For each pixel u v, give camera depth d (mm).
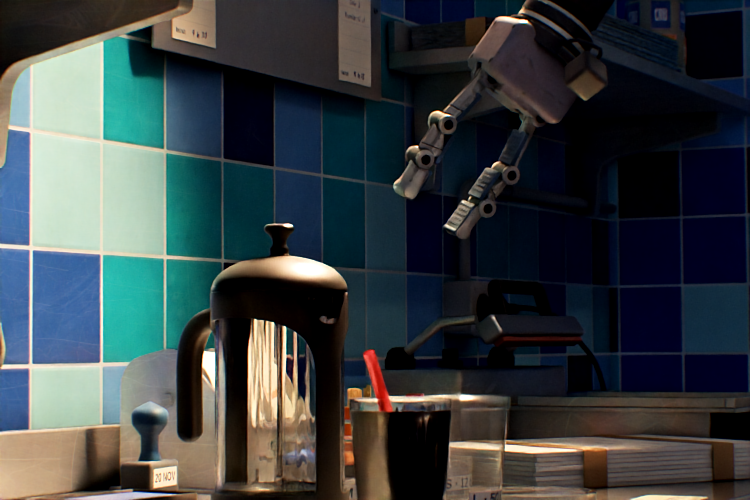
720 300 2923
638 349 2984
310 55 2123
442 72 2373
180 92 1929
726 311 2917
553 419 2171
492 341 2192
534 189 2706
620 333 2999
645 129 2844
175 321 1908
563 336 2360
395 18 2367
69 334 1751
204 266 1959
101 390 1793
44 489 1680
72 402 1752
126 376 1748
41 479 1676
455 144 2513
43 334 1717
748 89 2916
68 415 1746
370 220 2291
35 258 1710
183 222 1926
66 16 1577
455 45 2339
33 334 1704
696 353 2937
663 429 2107
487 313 2456
